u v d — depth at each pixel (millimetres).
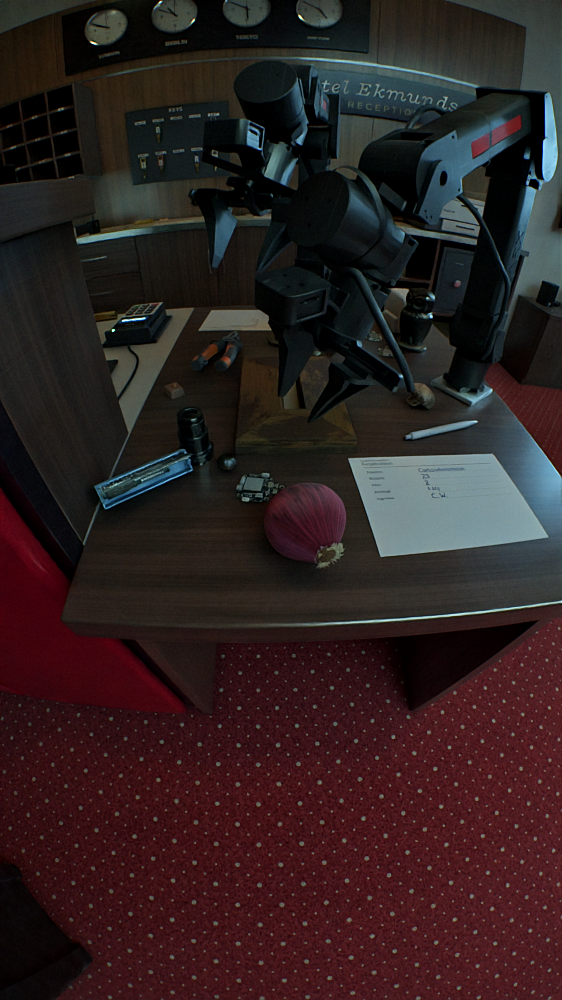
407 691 937
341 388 322
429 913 533
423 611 306
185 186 1603
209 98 1237
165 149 1422
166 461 381
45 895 520
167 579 327
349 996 396
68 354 309
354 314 292
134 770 780
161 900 562
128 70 1055
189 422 393
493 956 420
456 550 351
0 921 355
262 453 446
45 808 679
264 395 493
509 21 733
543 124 223
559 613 325
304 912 557
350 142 1437
